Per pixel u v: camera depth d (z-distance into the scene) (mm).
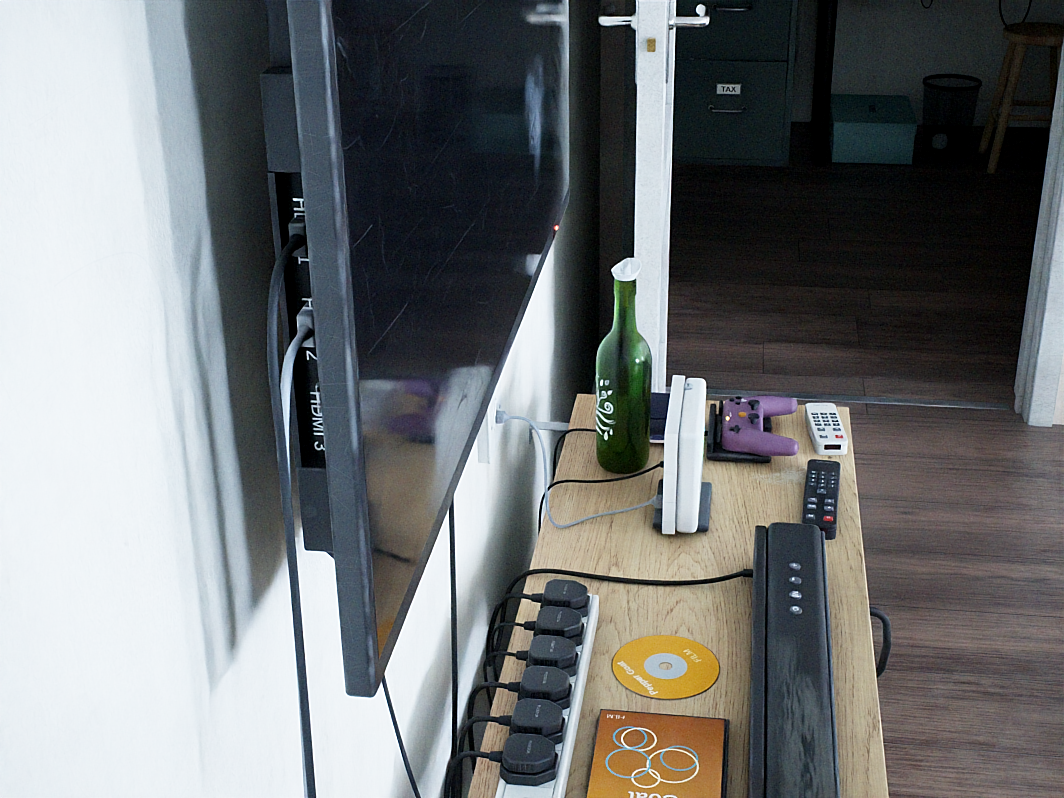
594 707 1582
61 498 700
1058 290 3112
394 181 879
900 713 2358
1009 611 2610
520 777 1422
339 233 773
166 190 807
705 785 1448
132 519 784
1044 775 2221
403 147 898
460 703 1799
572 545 1879
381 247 856
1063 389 3220
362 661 890
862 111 5090
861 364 3555
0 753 653
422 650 1556
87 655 737
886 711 2364
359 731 1302
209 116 866
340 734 1237
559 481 2012
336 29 741
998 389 3420
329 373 808
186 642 872
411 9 900
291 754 1098
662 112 2241
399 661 1448
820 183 4827
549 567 1833
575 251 2779
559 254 2540
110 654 765
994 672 2452
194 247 852
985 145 5082
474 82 1116
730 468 2056
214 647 920
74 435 710
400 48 877
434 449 1037
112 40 730
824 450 2085
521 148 1362
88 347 720
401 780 1485
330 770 1211
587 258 2999
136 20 757
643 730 1525
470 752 1448
